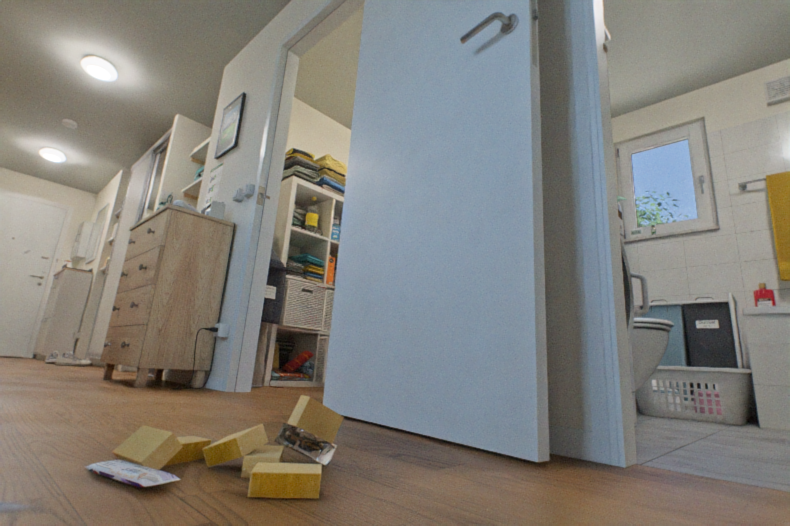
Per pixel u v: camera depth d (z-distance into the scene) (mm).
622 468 817
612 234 964
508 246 934
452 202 1113
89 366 3918
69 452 659
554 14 1209
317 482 513
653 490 661
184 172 3926
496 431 859
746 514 565
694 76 3052
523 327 860
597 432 874
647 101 3354
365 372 1262
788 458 1078
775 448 1259
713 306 2554
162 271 2093
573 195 1042
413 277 1176
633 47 2826
